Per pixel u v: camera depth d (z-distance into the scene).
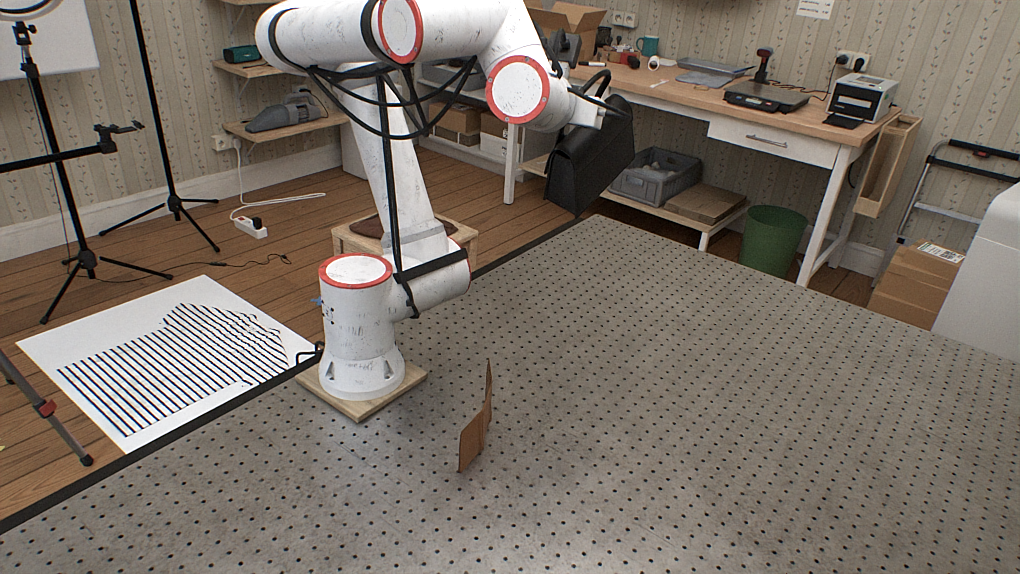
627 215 3.701
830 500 1.029
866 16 2.897
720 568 0.910
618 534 0.945
